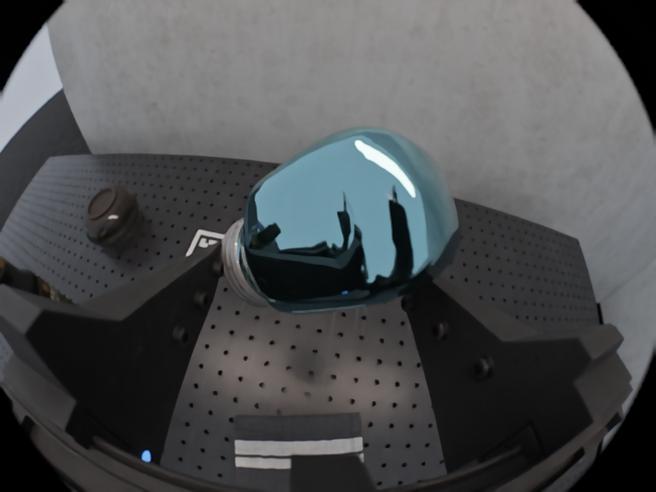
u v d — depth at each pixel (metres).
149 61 0.392
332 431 0.227
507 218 0.422
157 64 0.402
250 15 0.324
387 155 0.050
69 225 0.351
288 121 0.525
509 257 0.371
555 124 0.354
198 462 0.192
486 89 0.364
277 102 0.487
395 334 0.298
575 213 0.524
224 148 0.608
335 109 0.485
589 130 0.313
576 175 0.426
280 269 0.067
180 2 0.282
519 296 0.330
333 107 0.481
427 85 0.399
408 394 0.256
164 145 0.612
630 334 0.584
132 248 0.338
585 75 0.221
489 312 0.060
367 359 0.280
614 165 0.332
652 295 0.454
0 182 1.595
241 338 0.285
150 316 0.052
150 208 0.382
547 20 0.183
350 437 0.226
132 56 0.371
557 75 0.265
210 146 0.606
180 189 0.409
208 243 0.352
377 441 0.224
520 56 0.277
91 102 0.465
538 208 0.564
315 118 0.510
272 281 0.069
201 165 0.444
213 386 0.249
